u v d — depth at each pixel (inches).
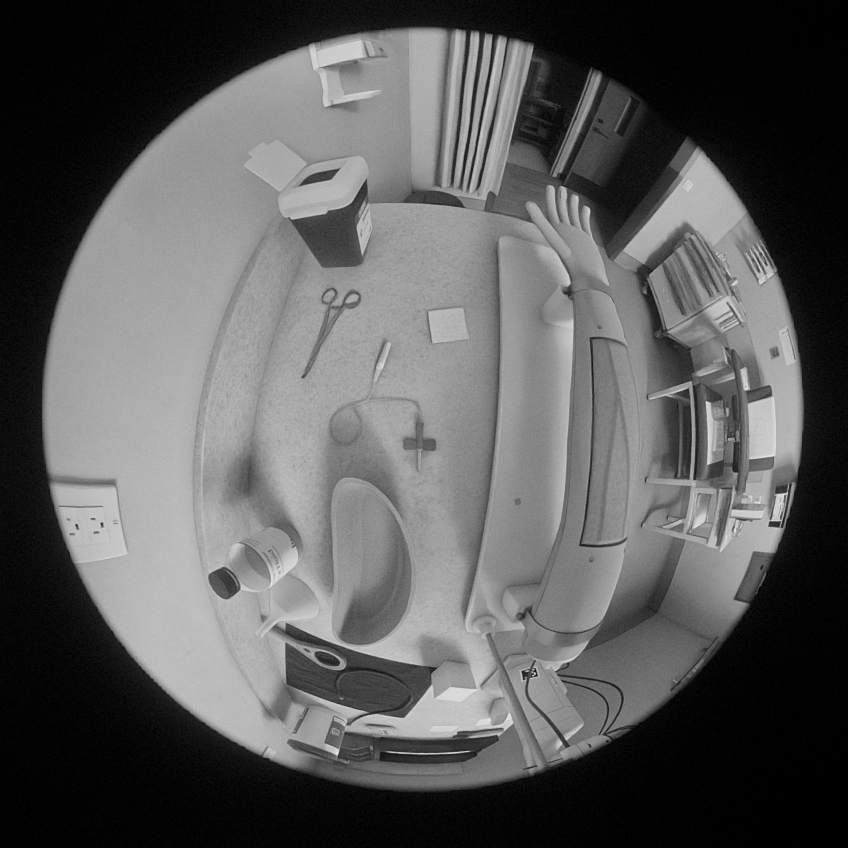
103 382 2.34
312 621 9.91
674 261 33.14
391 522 10.97
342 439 11.66
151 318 4.25
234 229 7.01
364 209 10.32
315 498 11.19
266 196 7.90
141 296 3.37
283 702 6.15
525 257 12.61
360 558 10.62
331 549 10.78
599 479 6.74
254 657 6.85
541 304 12.07
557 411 11.15
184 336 6.36
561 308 10.18
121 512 2.71
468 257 13.37
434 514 11.16
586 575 5.92
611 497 6.40
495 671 9.21
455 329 12.47
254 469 11.33
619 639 28.47
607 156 33.01
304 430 11.70
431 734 6.93
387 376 12.14
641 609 36.45
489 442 11.70
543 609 6.62
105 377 2.42
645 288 49.60
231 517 9.29
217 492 8.43
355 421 11.80
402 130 24.01
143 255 2.62
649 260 45.25
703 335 33.35
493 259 13.40
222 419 8.95
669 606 26.38
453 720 7.71
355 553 10.48
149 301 3.87
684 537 25.05
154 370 4.98
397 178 32.43
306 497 11.19
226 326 8.44
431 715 7.99
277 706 5.06
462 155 32.02
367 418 11.82
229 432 9.53
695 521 24.87
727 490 15.71
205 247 5.77
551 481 10.63
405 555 10.38
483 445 11.67
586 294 8.33
